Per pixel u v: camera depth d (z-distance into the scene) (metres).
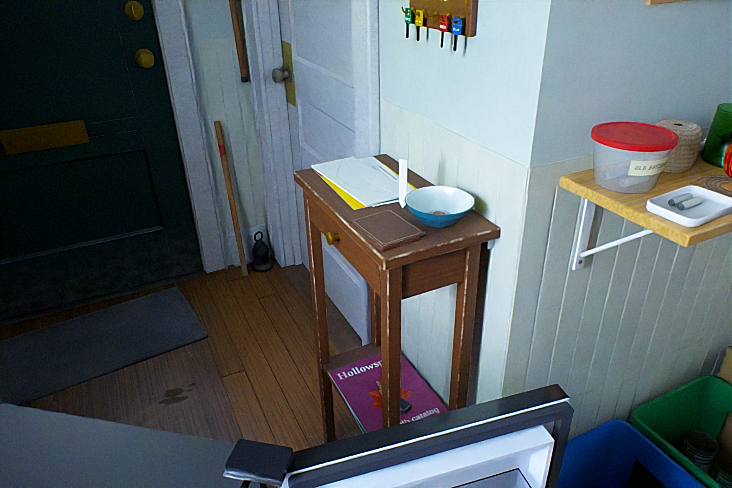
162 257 2.362
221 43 2.090
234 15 2.032
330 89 1.730
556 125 0.856
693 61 0.931
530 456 0.800
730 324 1.427
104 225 2.207
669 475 1.217
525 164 0.876
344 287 2.058
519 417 0.739
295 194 2.353
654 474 1.255
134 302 2.270
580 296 1.078
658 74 0.907
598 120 0.892
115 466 0.680
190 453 0.694
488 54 0.894
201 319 2.168
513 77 0.854
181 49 2.024
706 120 1.016
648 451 1.257
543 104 0.826
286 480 0.672
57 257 2.169
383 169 1.201
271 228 2.485
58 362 1.957
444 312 1.231
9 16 1.776
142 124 2.094
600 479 1.391
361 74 1.289
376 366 1.429
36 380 1.880
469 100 0.969
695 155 0.888
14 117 1.903
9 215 2.040
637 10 0.827
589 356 1.190
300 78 1.955
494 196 0.965
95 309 2.246
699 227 0.738
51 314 2.221
